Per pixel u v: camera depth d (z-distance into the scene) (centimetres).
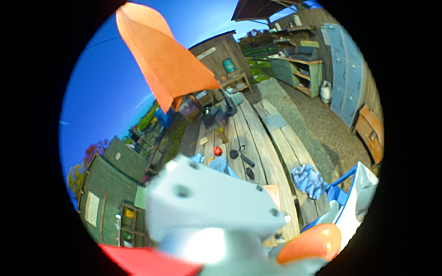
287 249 7.1
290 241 9.1
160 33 18.3
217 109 144.0
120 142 199.0
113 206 90.4
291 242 8.4
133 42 20.4
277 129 104.2
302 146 74.2
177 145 307.9
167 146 358.0
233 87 310.5
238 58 312.1
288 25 79.8
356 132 41.8
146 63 32.9
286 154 80.6
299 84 172.1
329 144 79.2
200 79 34.1
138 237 94.8
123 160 199.2
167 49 25.6
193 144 259.1
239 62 324.8
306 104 142.7
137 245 70.0
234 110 110.6
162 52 27.4
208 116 69.6
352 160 38.2
